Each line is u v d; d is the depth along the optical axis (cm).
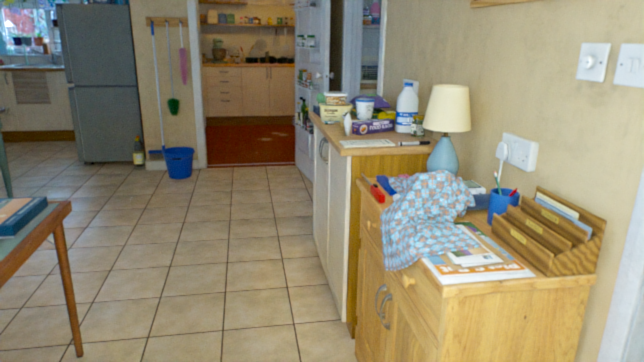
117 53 439.4
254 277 256.1
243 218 338.0
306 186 412.0
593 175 106.8
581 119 110.0
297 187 408.9
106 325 212.1
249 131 642.3
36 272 257.8
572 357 112.5
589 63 103.6
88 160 464.9
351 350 197.8
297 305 230.1
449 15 177.5
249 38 689.0
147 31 415.4
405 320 130.7
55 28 576.3
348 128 196.4
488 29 149.9
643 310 96.1
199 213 346.2
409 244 114.6
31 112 547.9
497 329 105.7
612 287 102.4
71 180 418.5
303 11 404.8
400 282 132.3
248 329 210.8
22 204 158.4
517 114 135.7
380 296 154.1
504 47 141.1
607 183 102.7
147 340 202.5
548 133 122.1
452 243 114.3
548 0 120.1
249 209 355.6
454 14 173.3
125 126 461.1
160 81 430.3
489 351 107.3
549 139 121.8
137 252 283.2
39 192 386.0
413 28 215.2
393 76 246.5
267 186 410.2
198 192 392.0
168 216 339.6
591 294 108.9
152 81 429.1
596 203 106.2
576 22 110.4
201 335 206.1
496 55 145.7
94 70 440.4
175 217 337.9
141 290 241.4
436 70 191.4
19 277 252.3
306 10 395.6
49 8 568.7
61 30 425.3
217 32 678.7
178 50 424.8
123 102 453.8
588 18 106.5
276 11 684.0
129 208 353.9
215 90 657.3
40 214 162.0
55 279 250.8
